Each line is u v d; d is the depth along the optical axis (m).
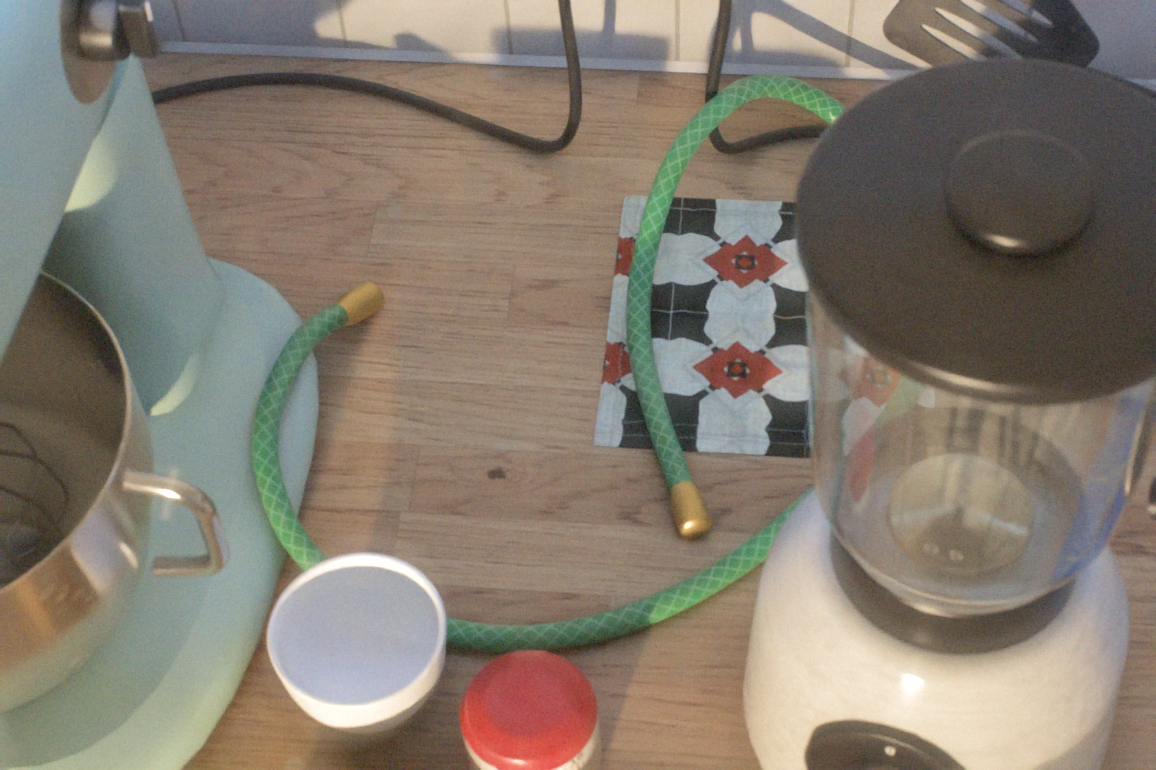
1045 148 0.701
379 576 1.000
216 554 0.918
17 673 0.888
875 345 0.678
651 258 1.139
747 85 1.161
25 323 0.980
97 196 0.959
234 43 1.281
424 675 0.951
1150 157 0.715
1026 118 0.727
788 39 1.232
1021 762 0.873
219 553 0.918
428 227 1.194
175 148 1.239
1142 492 1.067
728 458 1.091
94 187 0.954
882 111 0.733
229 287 1.128
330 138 1.239
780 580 0.903
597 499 1.079
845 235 0.700
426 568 1.059
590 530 1.068
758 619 0.922
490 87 1.258
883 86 0.741
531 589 1.049
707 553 1.057
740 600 1.040
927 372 0.671
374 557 0.989
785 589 0.896
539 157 1.222
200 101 1.261
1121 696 1.000
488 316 1.154
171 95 1.259
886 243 0.697
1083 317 0.675
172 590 1.016
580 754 0.941
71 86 0.877
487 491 1.085
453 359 1.137
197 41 1.282
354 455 1.102
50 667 0.906
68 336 0.971
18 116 0.828
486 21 1.244
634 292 1.134
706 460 1.091
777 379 1.118
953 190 0.693
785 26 1.224
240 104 1.258
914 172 0.714
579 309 1.154
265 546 1.036
